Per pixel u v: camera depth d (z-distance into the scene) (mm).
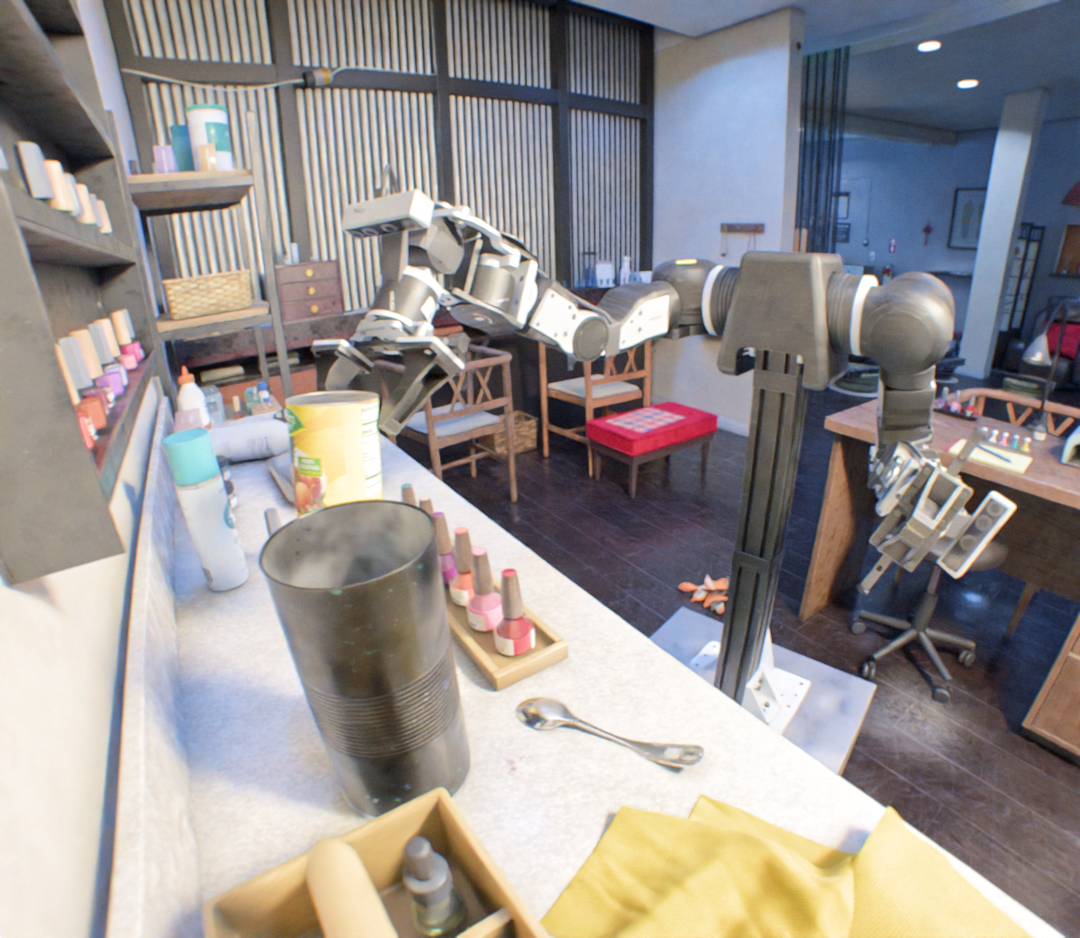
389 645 281
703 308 719
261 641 513
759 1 2501
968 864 1024
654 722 420
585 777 375
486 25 2766
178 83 2061
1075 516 1354
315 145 2521
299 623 269
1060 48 3385
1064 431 3718
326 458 414
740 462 3261
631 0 2545
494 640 509
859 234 7388
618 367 4079
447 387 3338
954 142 5946
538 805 354
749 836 305
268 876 237
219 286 1226
